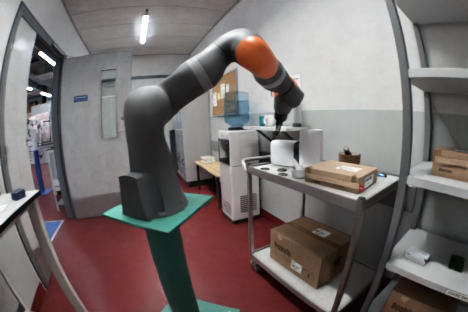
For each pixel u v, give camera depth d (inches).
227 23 102.92
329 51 50.98
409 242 29.91
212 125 137.28
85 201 83.22
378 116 42.00
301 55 60.80
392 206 39.81
